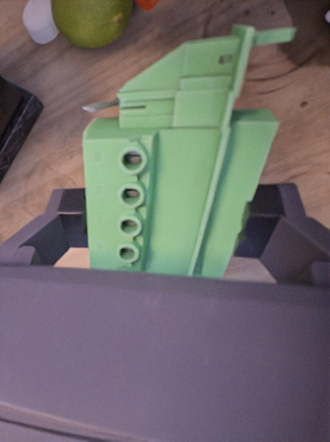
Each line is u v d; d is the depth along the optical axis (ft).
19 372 0.205
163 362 0.169
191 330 0.170
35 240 0.315
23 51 0.811
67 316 0.211
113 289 0.207
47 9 0.672
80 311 0.209
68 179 0.873
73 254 0.936
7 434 0.194
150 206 0.274
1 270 0.262
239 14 0.541
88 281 0.219
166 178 0.248
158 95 0.207
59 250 0.349
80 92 0.775
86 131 0.252
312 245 0.188
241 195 0.231
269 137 0.189
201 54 0.176
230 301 0.167
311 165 0.562
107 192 0.262
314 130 0.540
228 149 0.210
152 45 0.649
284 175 0.596
